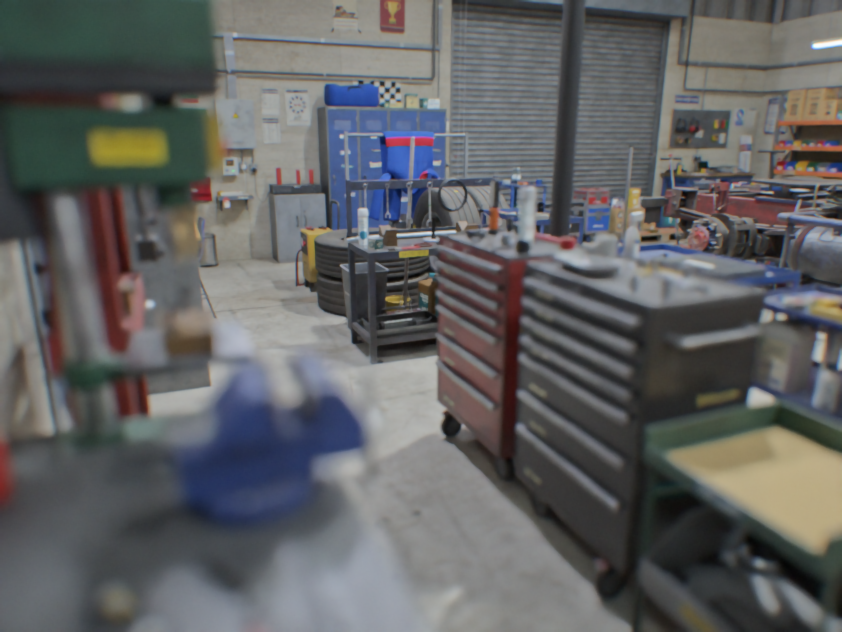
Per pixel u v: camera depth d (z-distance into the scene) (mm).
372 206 5834
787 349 2311
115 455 1045
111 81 1122
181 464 850
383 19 7483
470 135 8407
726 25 9483
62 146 1148
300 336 4624
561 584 2051
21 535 861
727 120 9889
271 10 6990
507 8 8133
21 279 2076
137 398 2367
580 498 2032
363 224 4046
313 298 5725
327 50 7333
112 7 1092
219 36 6823
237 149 7230
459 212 5211
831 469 1559
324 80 7407
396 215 6073
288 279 6498
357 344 4445
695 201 6121
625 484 1811
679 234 9580
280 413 882
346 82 7512
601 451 1859
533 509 2466
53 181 1157
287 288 6107
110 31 1100
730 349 1787
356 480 2675
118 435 1363
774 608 1660
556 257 2159
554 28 8480
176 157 1227
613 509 1834
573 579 2075
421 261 5197
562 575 2094
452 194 5344
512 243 2660
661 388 1719
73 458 1068
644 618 1906
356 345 4423
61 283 1246
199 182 1258
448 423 3026
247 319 5058
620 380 1782
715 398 1817
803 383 2349
